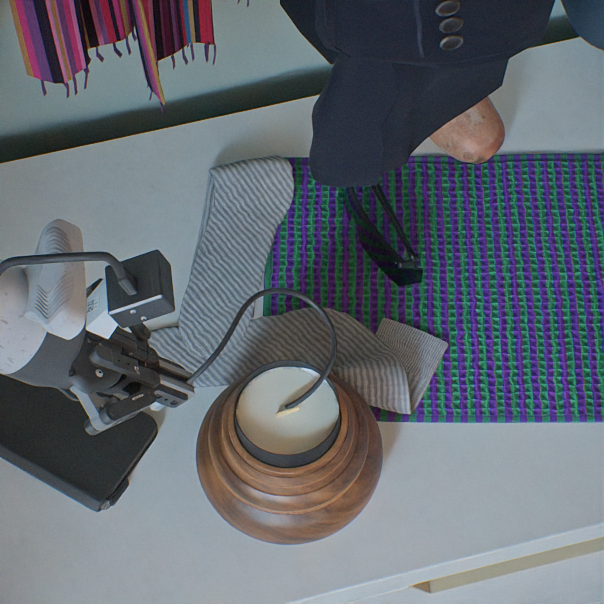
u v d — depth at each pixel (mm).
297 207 1498
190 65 1561
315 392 1276
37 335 1095
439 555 1321
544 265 1461
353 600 1340
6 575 1317
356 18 866
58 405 1380
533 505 1343
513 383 1399
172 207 1502
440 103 1003
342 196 1503
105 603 1304
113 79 1549
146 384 1183
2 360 1096
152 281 1095
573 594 1476
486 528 1333
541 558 1387
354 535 1331
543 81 1573
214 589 1308
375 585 1318
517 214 1490
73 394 1140
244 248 1467
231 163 1507
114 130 1616
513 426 1380
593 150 1530
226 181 1496
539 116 1551
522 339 1422
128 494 1353
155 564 1320
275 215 1485
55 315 1057
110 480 1344
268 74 1604
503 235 1478
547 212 1491
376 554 1322
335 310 1437
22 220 1497
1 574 1318
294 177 1515
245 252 1465
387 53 888
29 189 1515
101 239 1485
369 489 1305
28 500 1351
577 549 1391
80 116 1583
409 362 1407
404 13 850
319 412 1267
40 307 1078
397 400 1369
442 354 1412
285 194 1491
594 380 1400
